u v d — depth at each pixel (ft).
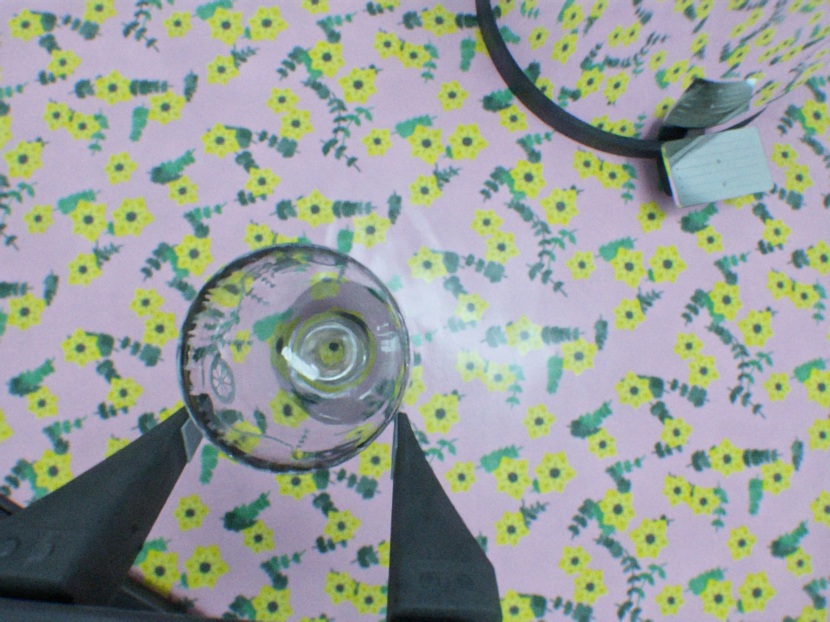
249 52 1.014
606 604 0.953
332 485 0.944
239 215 0.982
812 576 0.981
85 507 0.363
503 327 0.991
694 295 1.021
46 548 0.323
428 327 0.983
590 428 0.983
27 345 0.935
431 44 1.038
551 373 0.988
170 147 0.986
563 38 0.815
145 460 0.425
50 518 0.348
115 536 0.370
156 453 0.438
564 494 0.968
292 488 0.939
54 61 0.989
